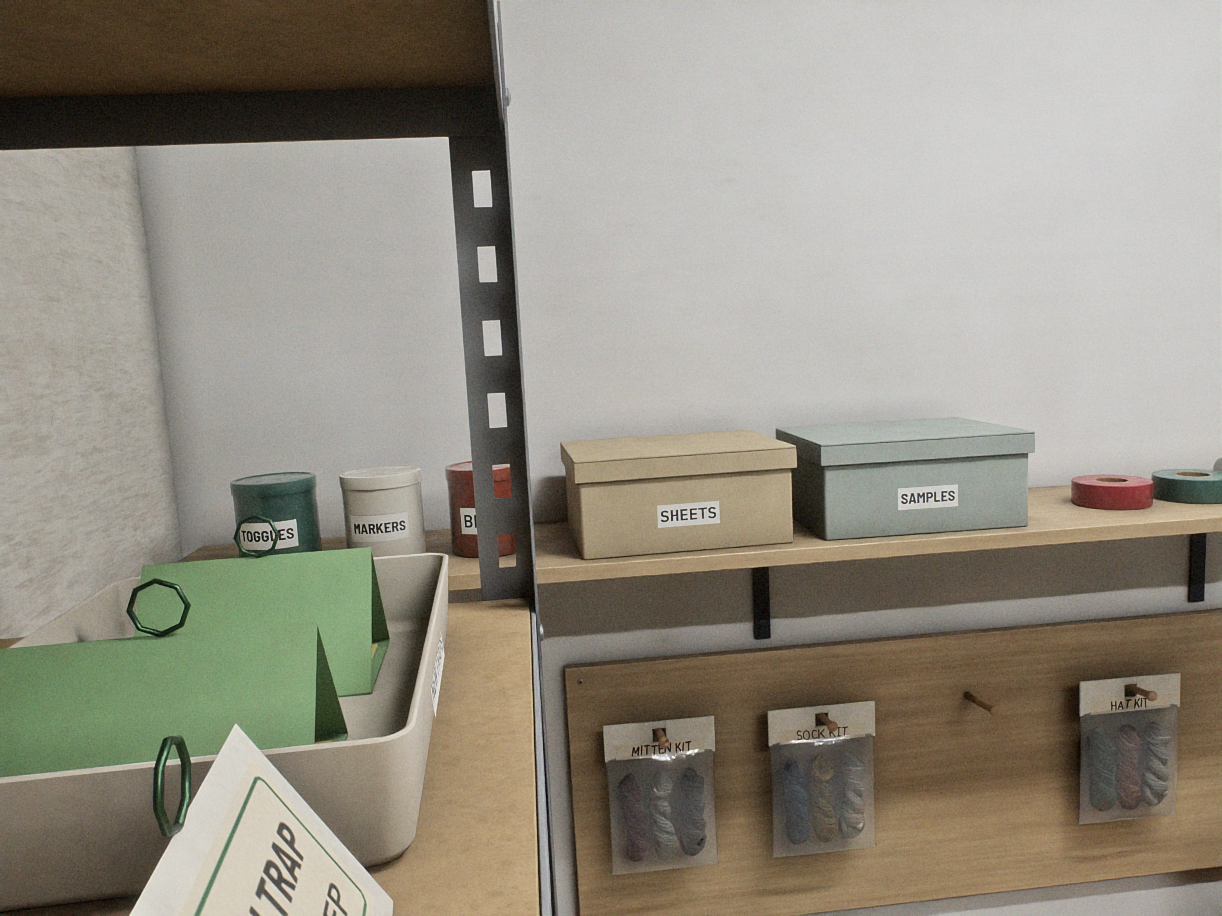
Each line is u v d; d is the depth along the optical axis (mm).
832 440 999
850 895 1269
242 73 528
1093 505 1083
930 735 1250
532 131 1113
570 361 1154
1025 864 1291
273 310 1109
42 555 812
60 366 865
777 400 1187
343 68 528
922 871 1276
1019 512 1005
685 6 1113
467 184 590
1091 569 1263
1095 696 1231
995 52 1159
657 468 954
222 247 1094
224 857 219
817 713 1193
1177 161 1202
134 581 535
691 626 1214
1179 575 1278
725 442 1031
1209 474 1109
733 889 1249
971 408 1216
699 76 1126
